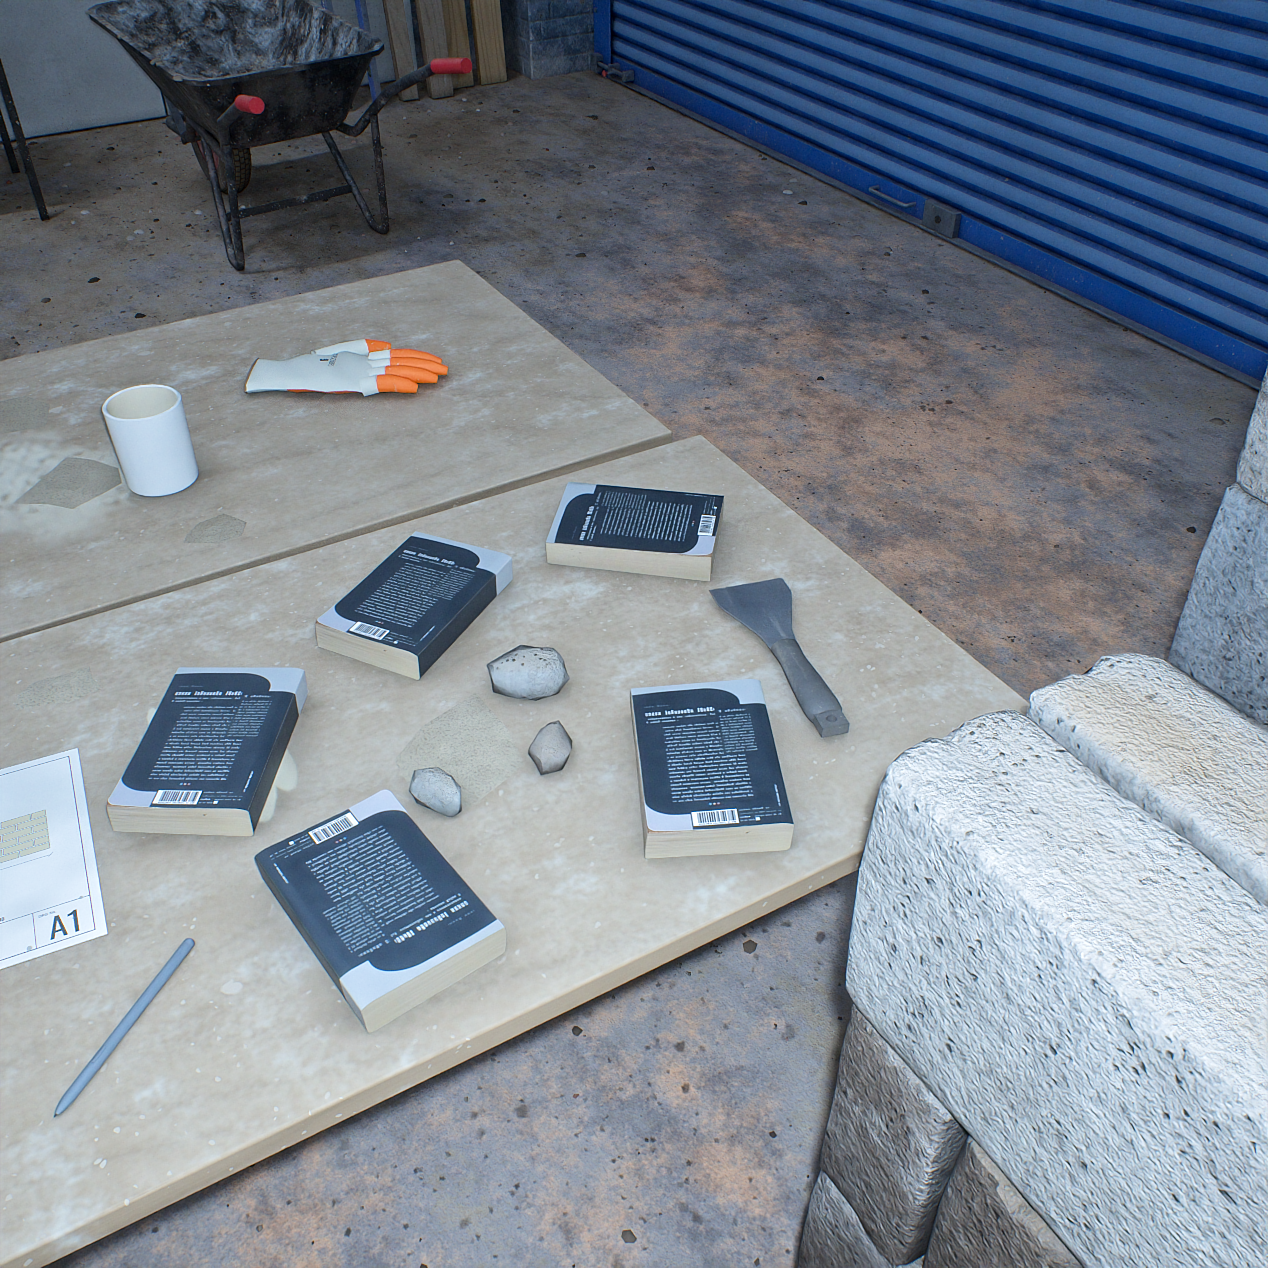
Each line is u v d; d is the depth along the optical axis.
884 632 1.151
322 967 0.863
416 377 1.513
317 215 4.022
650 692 1.045
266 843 0.952
